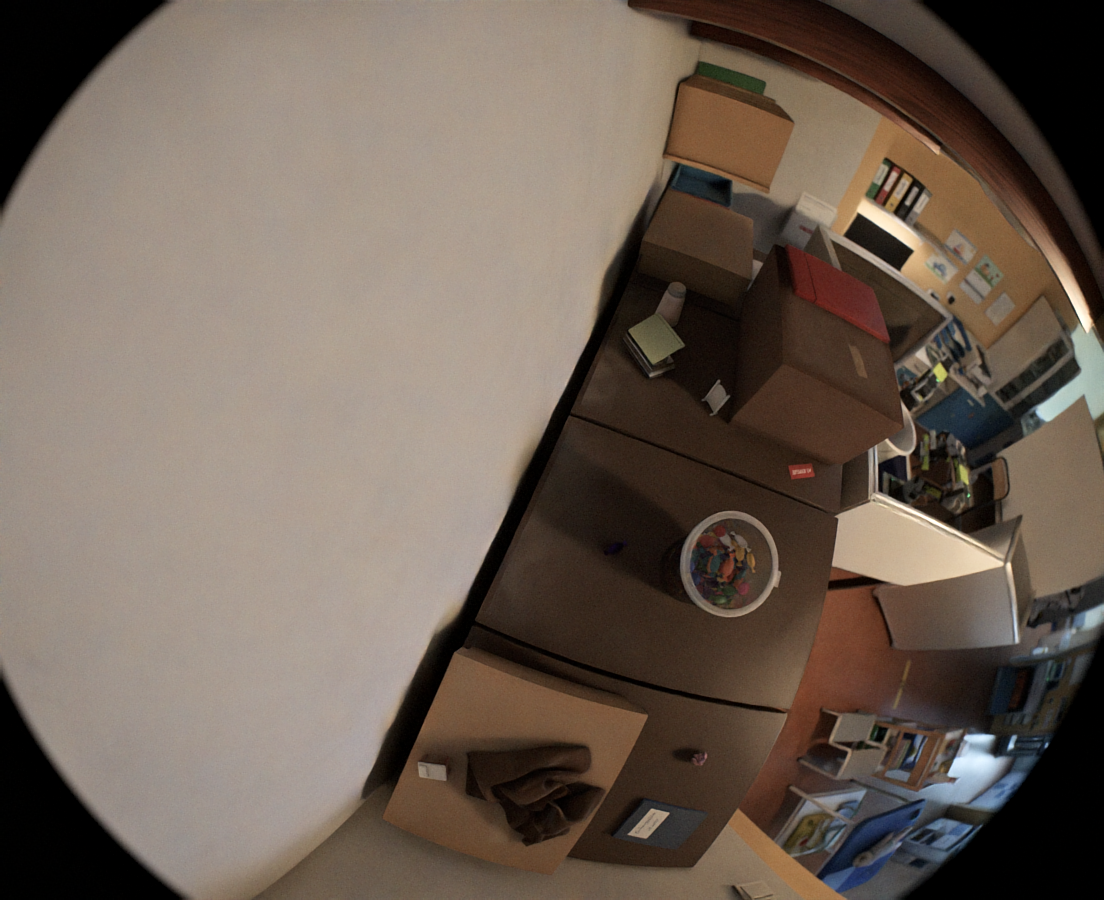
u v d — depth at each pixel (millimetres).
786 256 574
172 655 69
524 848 279
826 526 577
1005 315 1024
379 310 145
